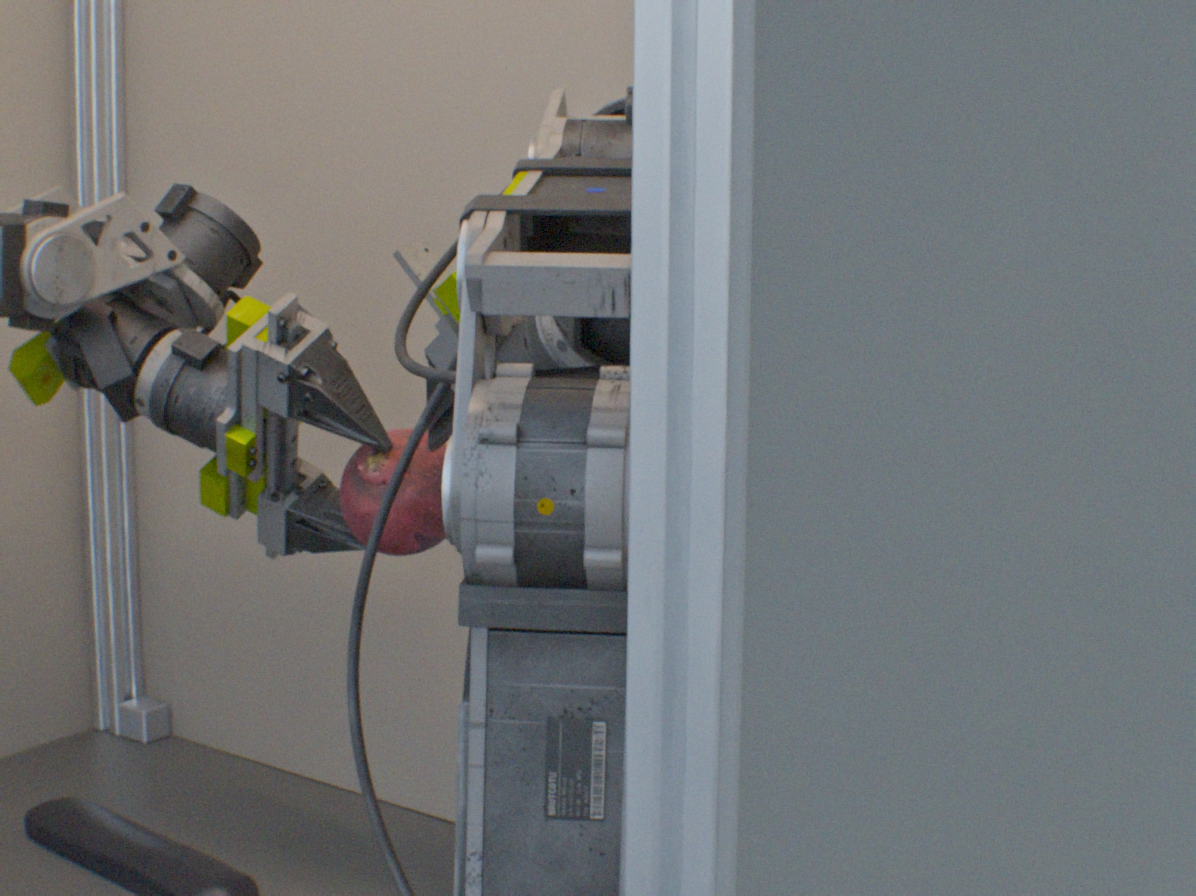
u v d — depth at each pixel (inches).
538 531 29.60
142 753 62.38
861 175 21.83
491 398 30.24
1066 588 27.30
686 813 21.89
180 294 50.27
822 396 21.76
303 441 58.49
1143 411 28.62
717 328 20.71
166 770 61.00
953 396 24.07
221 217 50.51
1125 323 27.75
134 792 59.19
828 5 20.92
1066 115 25.56
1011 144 24.46
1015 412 25.41
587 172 35.30
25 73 59.26
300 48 56.27
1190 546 30.74
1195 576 31.08
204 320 51.36
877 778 23.83
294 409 47.09
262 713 61.33
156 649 63.80
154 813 57.64
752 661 21.36
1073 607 27.57
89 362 48.75
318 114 56.24
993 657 25.82
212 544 61.47
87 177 60.58
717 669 21.38
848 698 23.04
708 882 21.85
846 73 21.35
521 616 29.96
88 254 47.40
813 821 22.80
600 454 29.51
